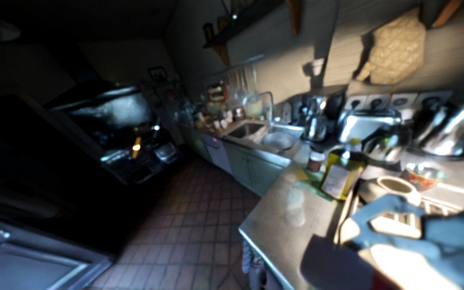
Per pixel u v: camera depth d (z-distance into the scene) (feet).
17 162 5.802
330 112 2.410
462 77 1.487
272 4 2.543
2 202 2.518
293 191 1.751
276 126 3.816
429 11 1.424
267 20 2.965
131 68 6.662
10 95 4.606
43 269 2.993
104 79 6.102
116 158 5.860
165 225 4.766
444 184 1.337
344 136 2.244
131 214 5.726
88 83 5.218
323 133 2.396
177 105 8.892
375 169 1.715
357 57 2.001
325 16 2.273
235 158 4.351
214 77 5.622
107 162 5.638
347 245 0.493
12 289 2.750
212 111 7.499
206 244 3.819
